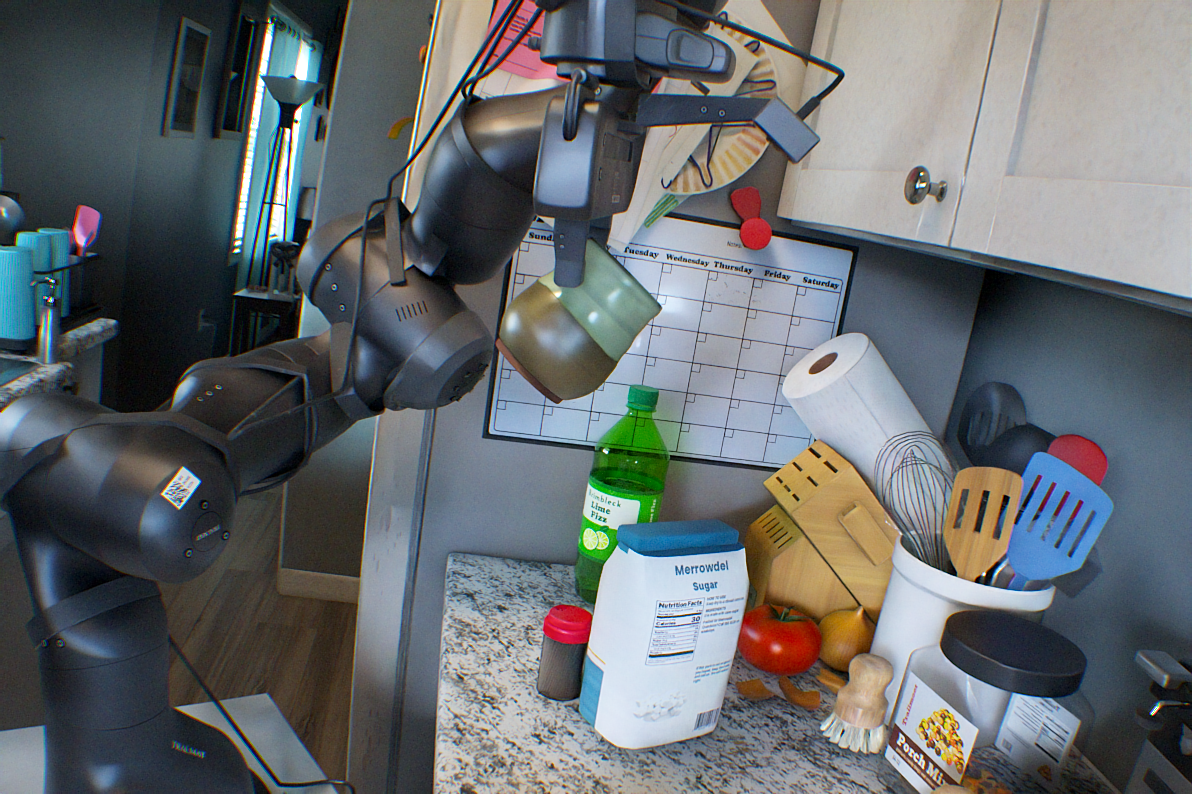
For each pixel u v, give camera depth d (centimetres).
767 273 116.7
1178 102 48.4
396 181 265.2
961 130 71.4
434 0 252.8
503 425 115.2
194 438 67.8
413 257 88.0
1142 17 51.7
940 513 117.2
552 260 111.0
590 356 64.8
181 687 227.5
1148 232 49.2
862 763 87.4
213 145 435.5
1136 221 50.3
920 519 117.5
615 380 116.6
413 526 117.0
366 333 86.8
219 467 67.1
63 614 66.5
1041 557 88.1
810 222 106.9
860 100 94.5
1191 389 87.7
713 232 114.0
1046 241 58.9
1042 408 112.2
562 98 56.0
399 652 121.2
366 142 260.2
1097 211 53.9
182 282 427.2
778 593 108.5
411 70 257.2
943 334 123.9
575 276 62.5
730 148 111.1
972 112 69.9
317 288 88.0
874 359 111.8
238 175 496.7
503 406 114.6
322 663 256.8
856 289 119.7
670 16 60.8
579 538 110.4
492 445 115.7
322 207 262.7
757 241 113.5
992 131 66.7
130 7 290.9
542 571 116.9
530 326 63.8
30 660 162.6
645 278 113.8
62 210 273.5
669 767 80.9
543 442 116.9
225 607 273.4
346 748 221.5
